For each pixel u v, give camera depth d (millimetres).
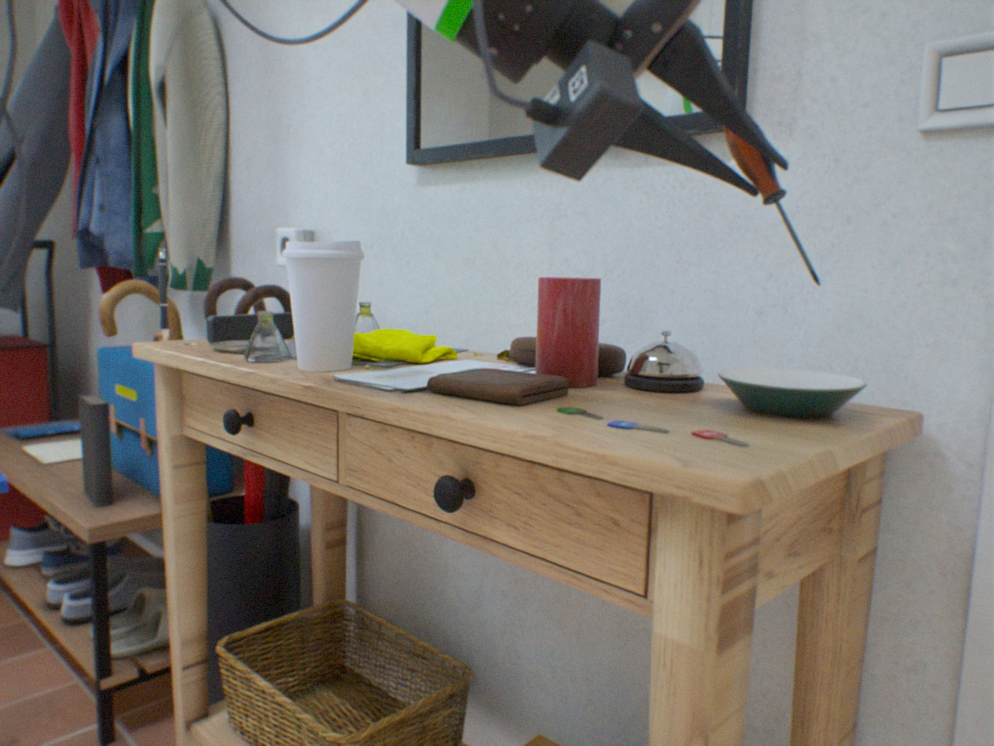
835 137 776
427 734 1069
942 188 714
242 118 1603
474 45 503
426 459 744
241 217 1641
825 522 681
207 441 1084
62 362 2574
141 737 1497
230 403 1021
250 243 1624
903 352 749
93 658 1524
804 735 760
